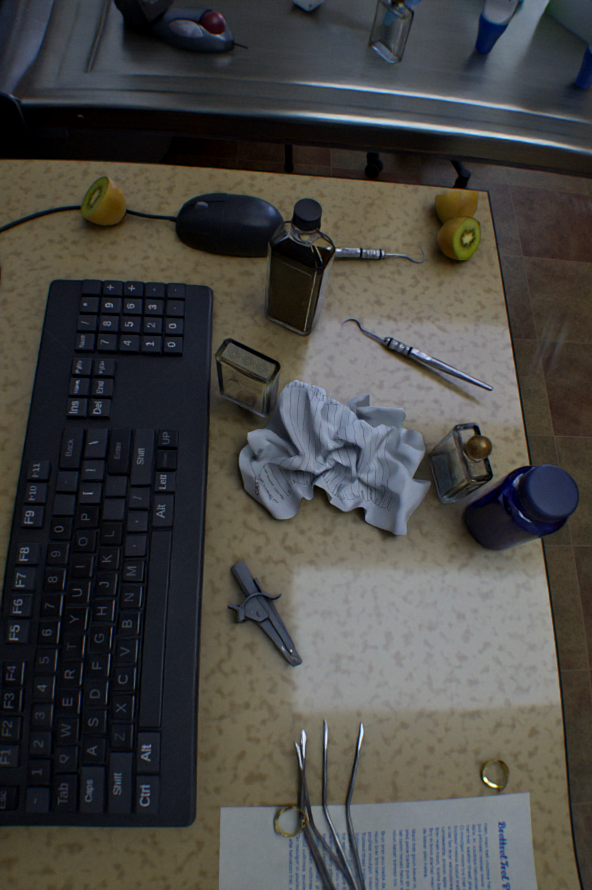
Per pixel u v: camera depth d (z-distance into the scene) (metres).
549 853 0.397
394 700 0.428
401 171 1.824
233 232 0.534
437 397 0.525
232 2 0.698
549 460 1.507
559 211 1.837
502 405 0.529
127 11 0.638
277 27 0.686
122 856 0.372
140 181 0.580
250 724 0.412
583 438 1.541
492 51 0.715
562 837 0.402
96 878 0.365
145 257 0.547
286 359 0.523
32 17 0.624
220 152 1.775
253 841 0.384
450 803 0.405
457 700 0.432
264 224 0.535
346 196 0.600
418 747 0.418
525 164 0.672
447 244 0.557
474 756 0.419
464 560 0.472
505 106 0.676
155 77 0.631
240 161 1.770
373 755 0.413
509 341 0.555
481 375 0.538
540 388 1.584
